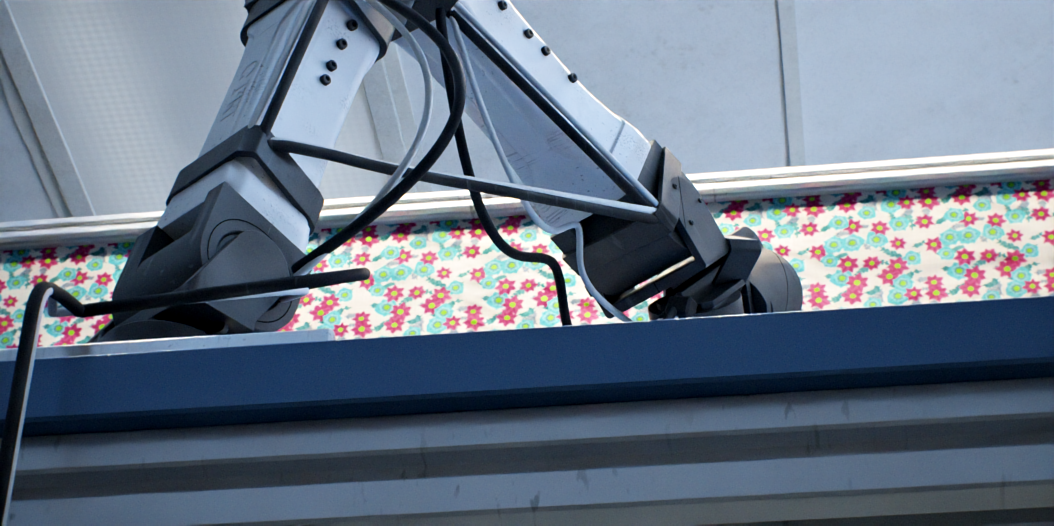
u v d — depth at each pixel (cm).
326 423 103.6
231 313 119.4
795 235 232.5
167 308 118.8
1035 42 391.9
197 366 105.0
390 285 235.7
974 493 97.9
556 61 152.5
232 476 104.1
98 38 396.4
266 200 125.9
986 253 228.2
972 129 408.3
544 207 153.4
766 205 235.0
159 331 117.9
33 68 401.9
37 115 410.7
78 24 394.0
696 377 101.2
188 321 119.6
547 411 102.4
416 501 100.8
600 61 398.0
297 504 101.5
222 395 104.0
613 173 149.1
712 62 397.5
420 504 100.6
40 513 103.0
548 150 150.9
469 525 100.8
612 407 102.1
